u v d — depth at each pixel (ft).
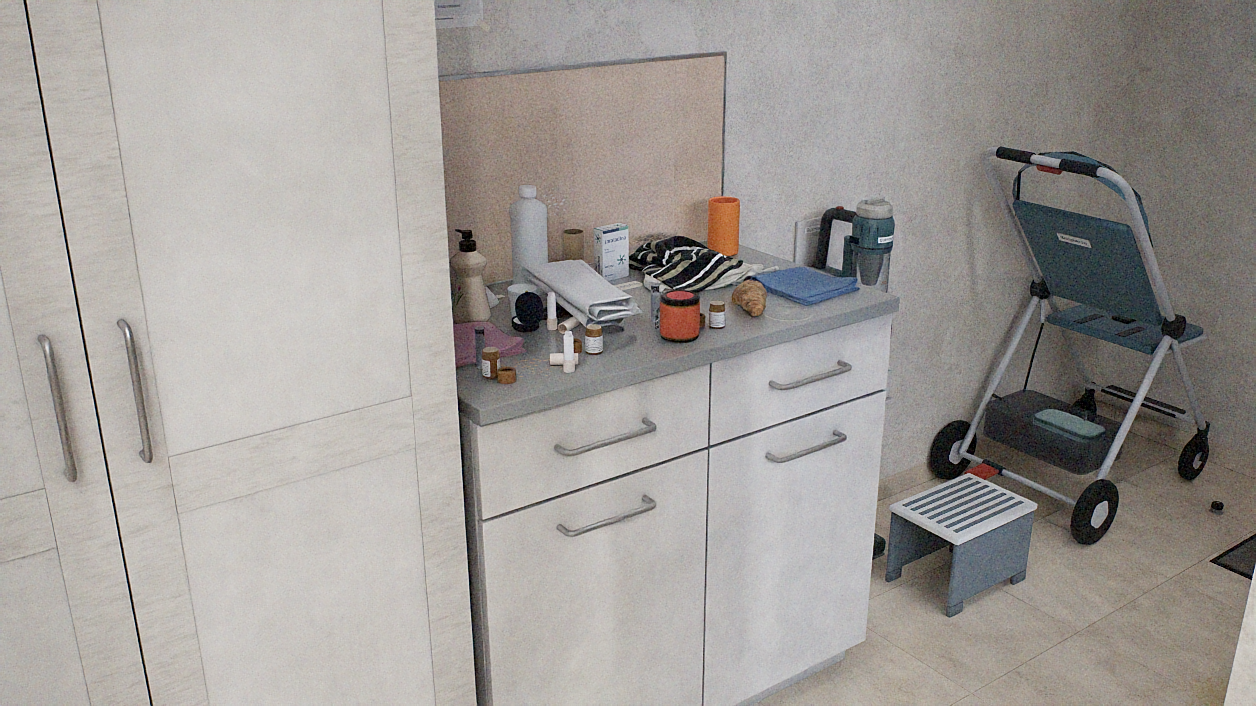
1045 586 9.767
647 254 8.097
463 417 6.075
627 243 7.952
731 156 8.849
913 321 10.723
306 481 5.490
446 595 6.165
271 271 5.092
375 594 5.906
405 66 5.173
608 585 6.859
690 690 7.574
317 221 5.150
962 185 10.574
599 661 6.999
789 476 7.534
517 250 7.533
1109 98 11.544
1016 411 11.577
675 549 7.105
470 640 6.351
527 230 7.453
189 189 4.782
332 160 5.109
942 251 10.678
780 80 8.918
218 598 5.395
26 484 4.734
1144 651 8.893
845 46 9.216
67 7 4.313
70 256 4.579
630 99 8.095
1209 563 10.090
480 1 7.262
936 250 10.622
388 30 5.078
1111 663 8.755
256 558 5.452
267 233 5.032
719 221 8.389
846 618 8.360
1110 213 12.148
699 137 8.554
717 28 8.419
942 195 10.448
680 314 6.712
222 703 5.566
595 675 7.014
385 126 5.209
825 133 9.363
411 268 5.483
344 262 5.283
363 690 6.035
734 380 6.982
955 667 8.727
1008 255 11.297
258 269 5.055
